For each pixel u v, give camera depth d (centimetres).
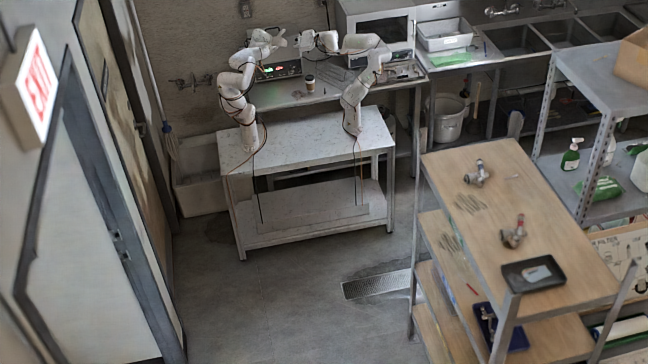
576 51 247.0
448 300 297.1
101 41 307.4
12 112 147.1
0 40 150.9
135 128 360.9
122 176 274.2
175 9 401.5
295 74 409.0
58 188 256.9
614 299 208.6
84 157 244.7
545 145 485.8
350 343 359.4
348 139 378.5
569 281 212.0
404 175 467.8
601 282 210.8
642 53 218.3
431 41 420.6
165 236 402.9
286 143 378.9
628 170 275.5
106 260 289.8
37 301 297.5
